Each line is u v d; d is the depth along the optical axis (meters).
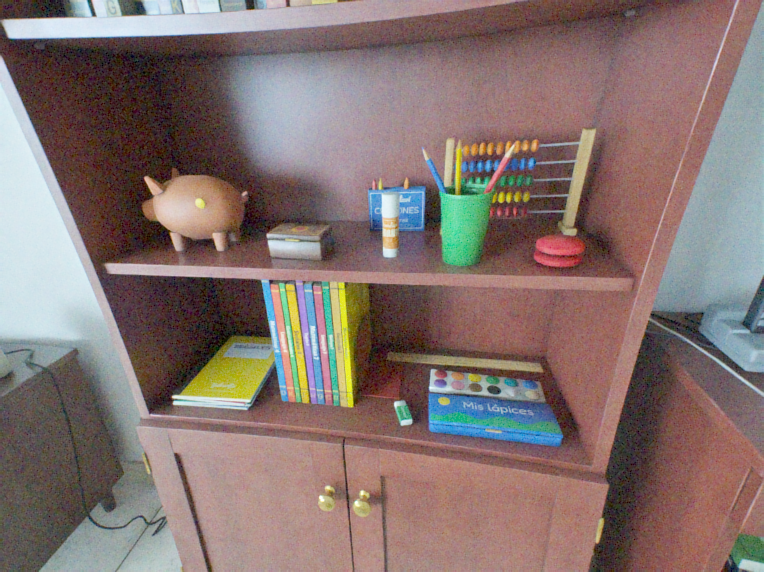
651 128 0.490
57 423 1.057
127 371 0.728
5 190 0.962
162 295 0.783
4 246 1.036
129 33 0.488
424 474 0.674
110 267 0.647
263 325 0.974
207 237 0.675
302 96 0.724
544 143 0.684
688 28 0.439
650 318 0.746
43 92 0.565
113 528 1.198
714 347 0.658
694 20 0.430
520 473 0.630
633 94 0.543
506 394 0.744
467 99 0.677
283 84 0.722
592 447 0.616
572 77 0.640
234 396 0.759
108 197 0.660
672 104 0.452
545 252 0.530
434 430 0.679
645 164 0.496
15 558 0.995
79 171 0.613
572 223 0.651
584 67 0.633
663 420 0.696
